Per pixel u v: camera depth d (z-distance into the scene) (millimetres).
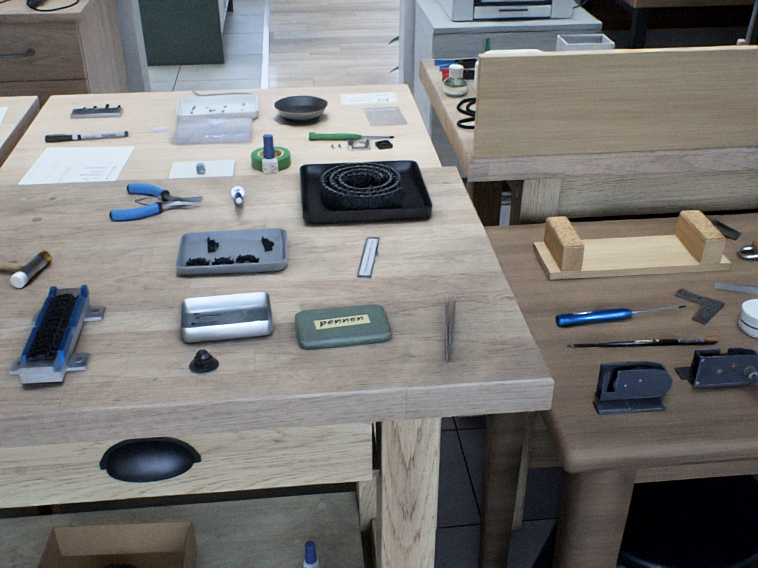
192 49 4562
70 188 1204
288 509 1484
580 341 1057
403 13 3296
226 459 907
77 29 2542
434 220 1119
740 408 946
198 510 1482
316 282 983
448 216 1129
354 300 950
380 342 880
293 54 4775
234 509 1484
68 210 1144
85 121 1577
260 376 830
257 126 1556
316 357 857
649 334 1070
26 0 2535
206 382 822
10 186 1209
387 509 973
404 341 881
